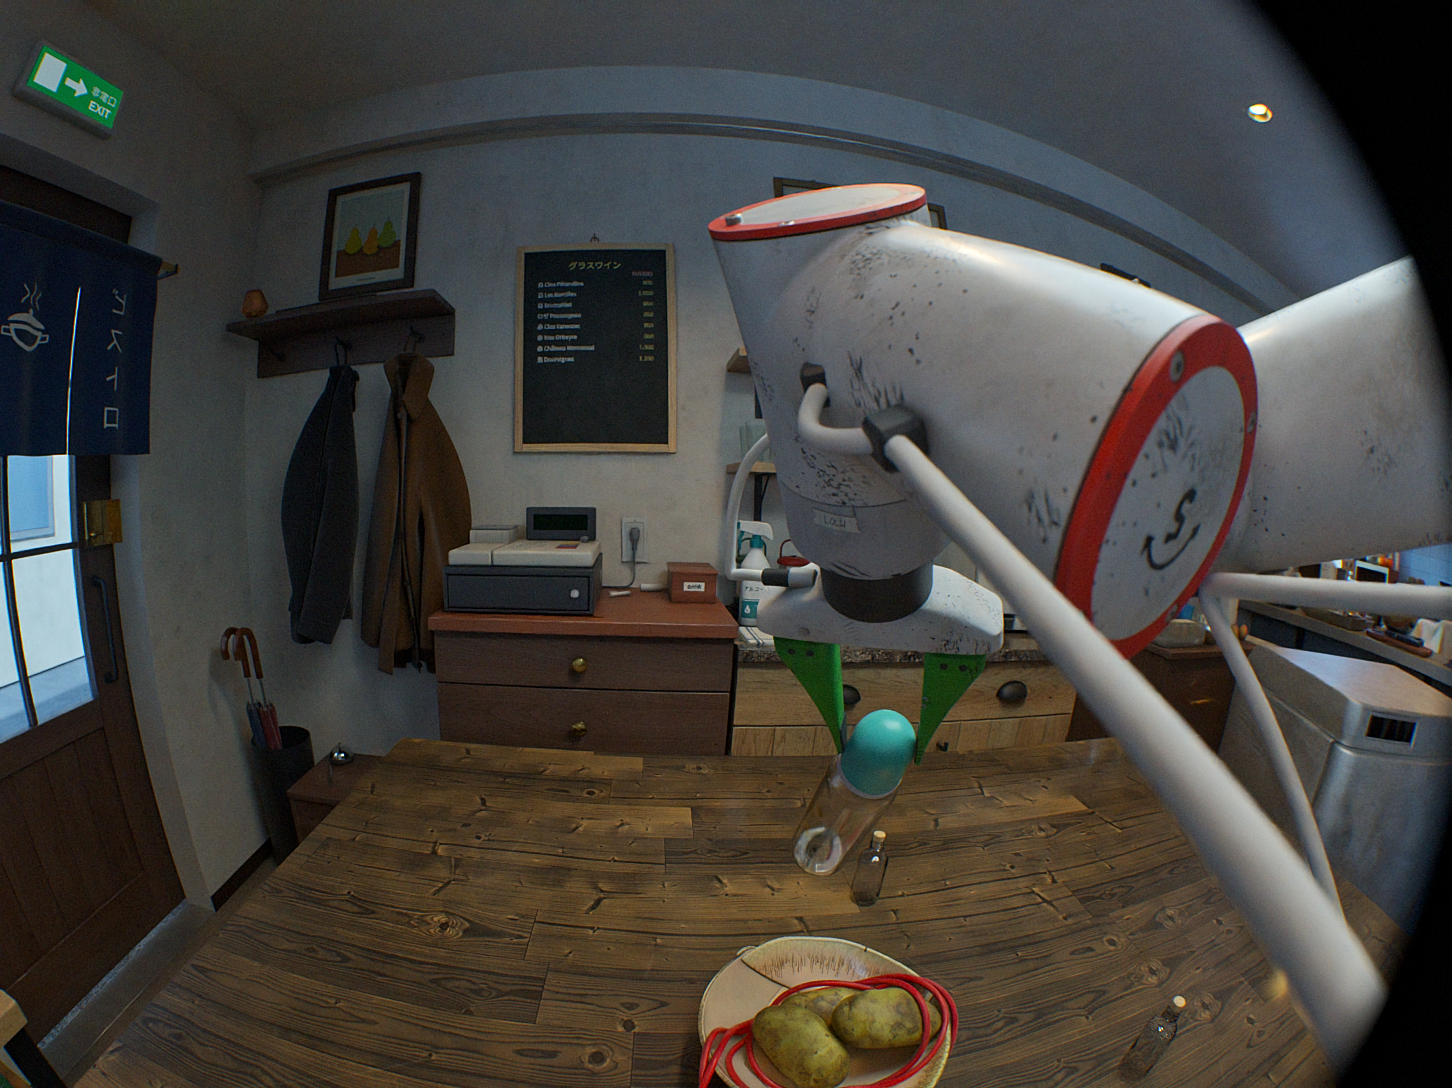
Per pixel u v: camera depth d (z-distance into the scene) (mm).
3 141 549
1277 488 74
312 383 1655
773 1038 405
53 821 1026
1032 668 1169
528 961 584
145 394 1146
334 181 1524
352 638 1788
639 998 526
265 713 1600
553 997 529
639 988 541
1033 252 91
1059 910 532
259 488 1733
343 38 1034
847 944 499
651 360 1536
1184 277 1201
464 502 1584
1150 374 56
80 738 1162
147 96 890
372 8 932
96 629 1234
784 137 1345
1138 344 59
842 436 123
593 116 1331
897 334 113
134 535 1271
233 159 1339
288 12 868
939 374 101
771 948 514
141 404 1142
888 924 595
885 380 120
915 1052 368
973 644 239
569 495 1643
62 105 623
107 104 749
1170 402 58
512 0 969
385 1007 497
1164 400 58
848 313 131
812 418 139
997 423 87
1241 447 66
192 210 1234
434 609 1567
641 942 615
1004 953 493
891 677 1213
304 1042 432
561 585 1272
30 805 958
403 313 1517
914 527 201
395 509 1497
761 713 1258
